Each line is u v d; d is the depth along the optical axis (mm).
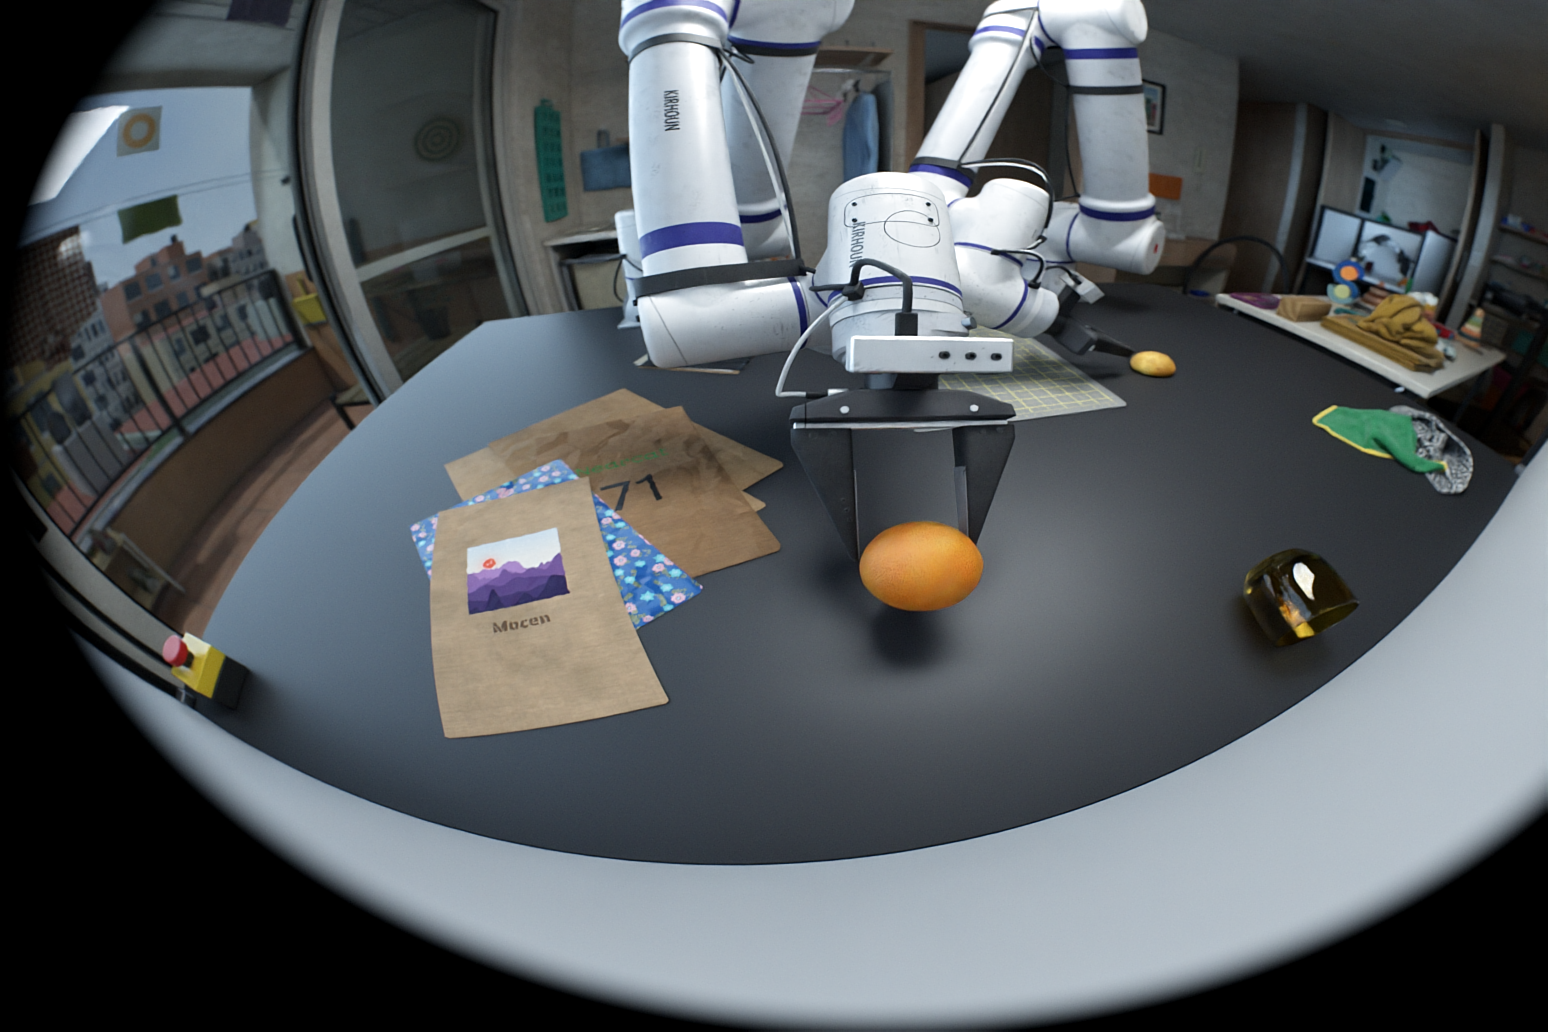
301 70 254
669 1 334
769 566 365
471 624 252
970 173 674
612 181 1747
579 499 419
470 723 162
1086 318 995
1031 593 337
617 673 243
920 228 344
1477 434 1181
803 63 537
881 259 331
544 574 321
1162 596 319
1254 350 848
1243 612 286
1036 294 622
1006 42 602
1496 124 948
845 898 52
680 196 383
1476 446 454
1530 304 879
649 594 321
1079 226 952
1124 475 482
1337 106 2131
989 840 119
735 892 56
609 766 164
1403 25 629
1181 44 1796
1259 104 2767
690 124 379
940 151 654
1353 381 710
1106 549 379
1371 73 1274
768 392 659
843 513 305
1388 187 2874
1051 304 628
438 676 192
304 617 182
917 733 217
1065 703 233
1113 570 354
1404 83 1181
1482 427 1155
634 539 377
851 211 355
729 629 298
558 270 1569
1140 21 516
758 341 429
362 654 180
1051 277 1072
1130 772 166
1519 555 101
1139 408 623
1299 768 66
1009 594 337
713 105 397
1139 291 1255
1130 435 558
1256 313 1121
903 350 264
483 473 446
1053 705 232
